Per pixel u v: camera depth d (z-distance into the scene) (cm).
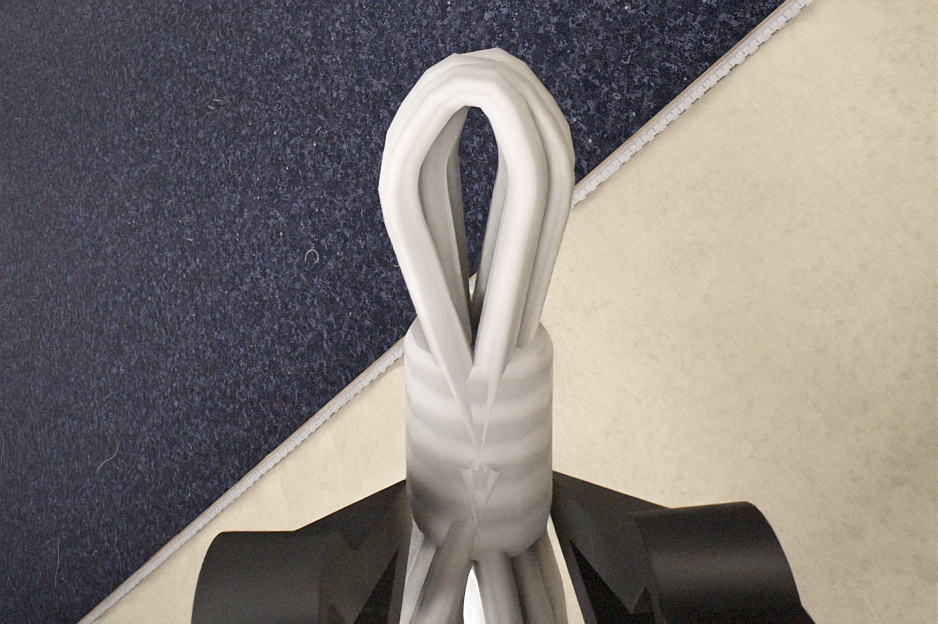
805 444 34.1
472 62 15.7
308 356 162.9
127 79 226.7
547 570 17.5
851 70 35.3
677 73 122.8
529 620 15.9
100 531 198.5
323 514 50.5
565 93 134.8
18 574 219.4
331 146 169.0
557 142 14.9
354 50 169.4
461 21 152.0
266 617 10.9
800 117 36.4
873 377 32.9
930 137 33.0
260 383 170.6
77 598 199.9
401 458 47.4
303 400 161.7
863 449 32.7
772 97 37.3
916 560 31.0
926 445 31.4
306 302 165.9
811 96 36.2
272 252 175.2
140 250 208.1
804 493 33.8
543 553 17.5
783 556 10.7
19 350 240.3
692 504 36.6
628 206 41.0
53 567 209.1
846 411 33.3
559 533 16.7
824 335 34.3
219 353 180.9
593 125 130.5
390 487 17.3
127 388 201.4
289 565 11.3
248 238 181.2
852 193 34.5
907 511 31.4
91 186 229.5
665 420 38.0
